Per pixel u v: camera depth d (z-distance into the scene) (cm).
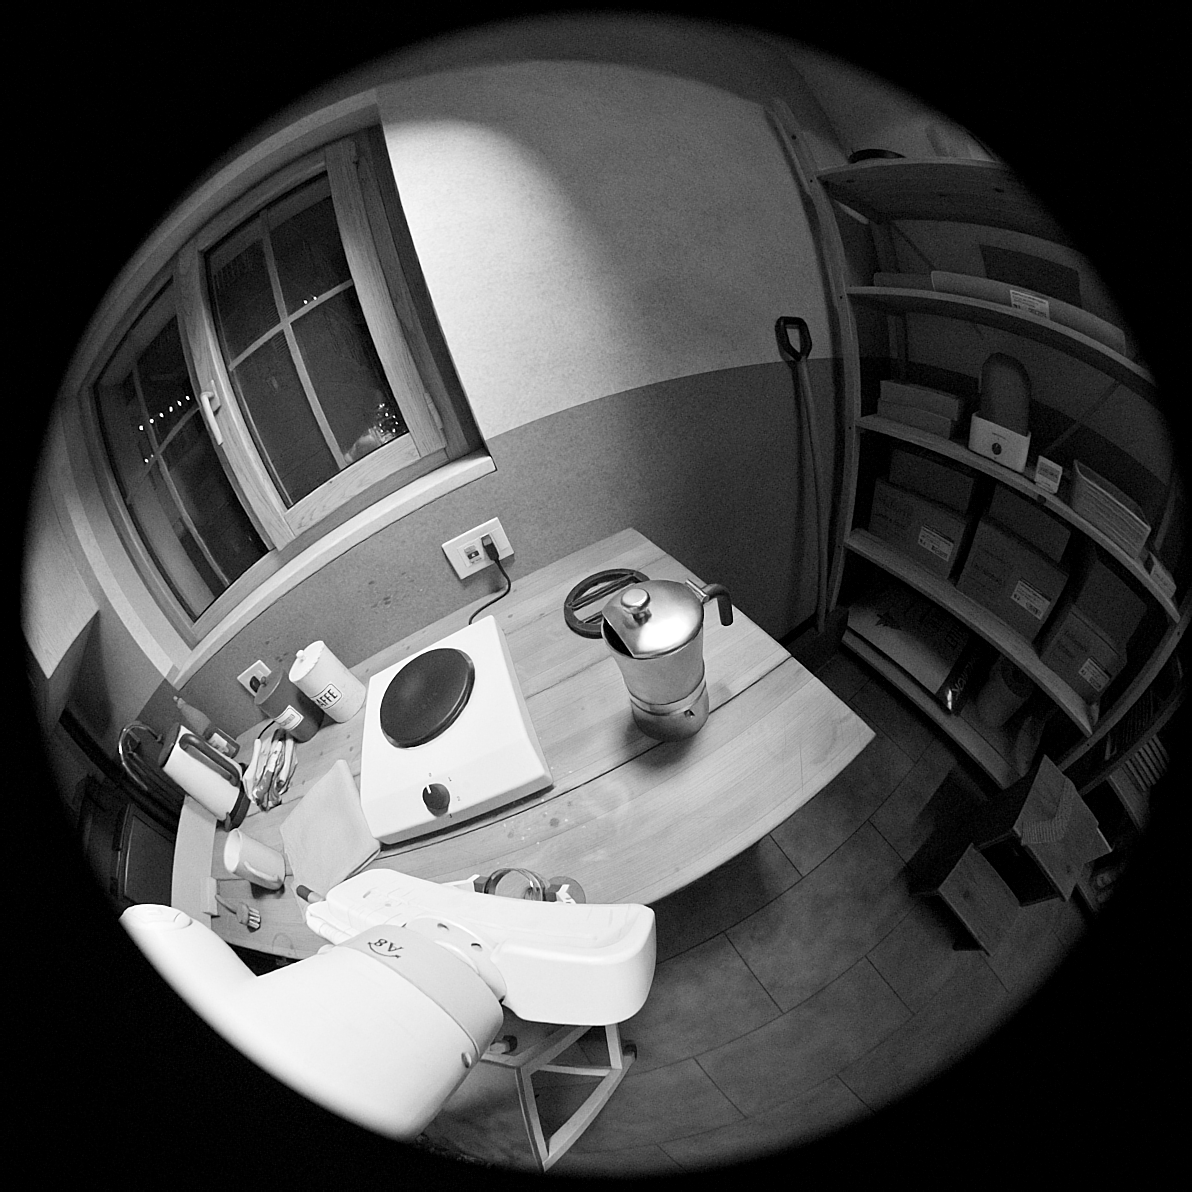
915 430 61.9
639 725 36.3
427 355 49.7
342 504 54.9
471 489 55.3
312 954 13.9
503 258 35.3
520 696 40.8
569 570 65.6
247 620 43.6
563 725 39.8
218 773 29.7
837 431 85.0
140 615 26.9
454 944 9.2
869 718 102.1
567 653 49.1
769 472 81.7
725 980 50.4
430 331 47.5
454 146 16.2
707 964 56.6
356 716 48.5
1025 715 56.5
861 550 95.3
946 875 37.1
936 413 54.4
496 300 39.4
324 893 21.6
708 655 42.4
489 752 32.2
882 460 104.4
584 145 23.0
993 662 76.5
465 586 64.1
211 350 21.2
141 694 26.4
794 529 98.3
